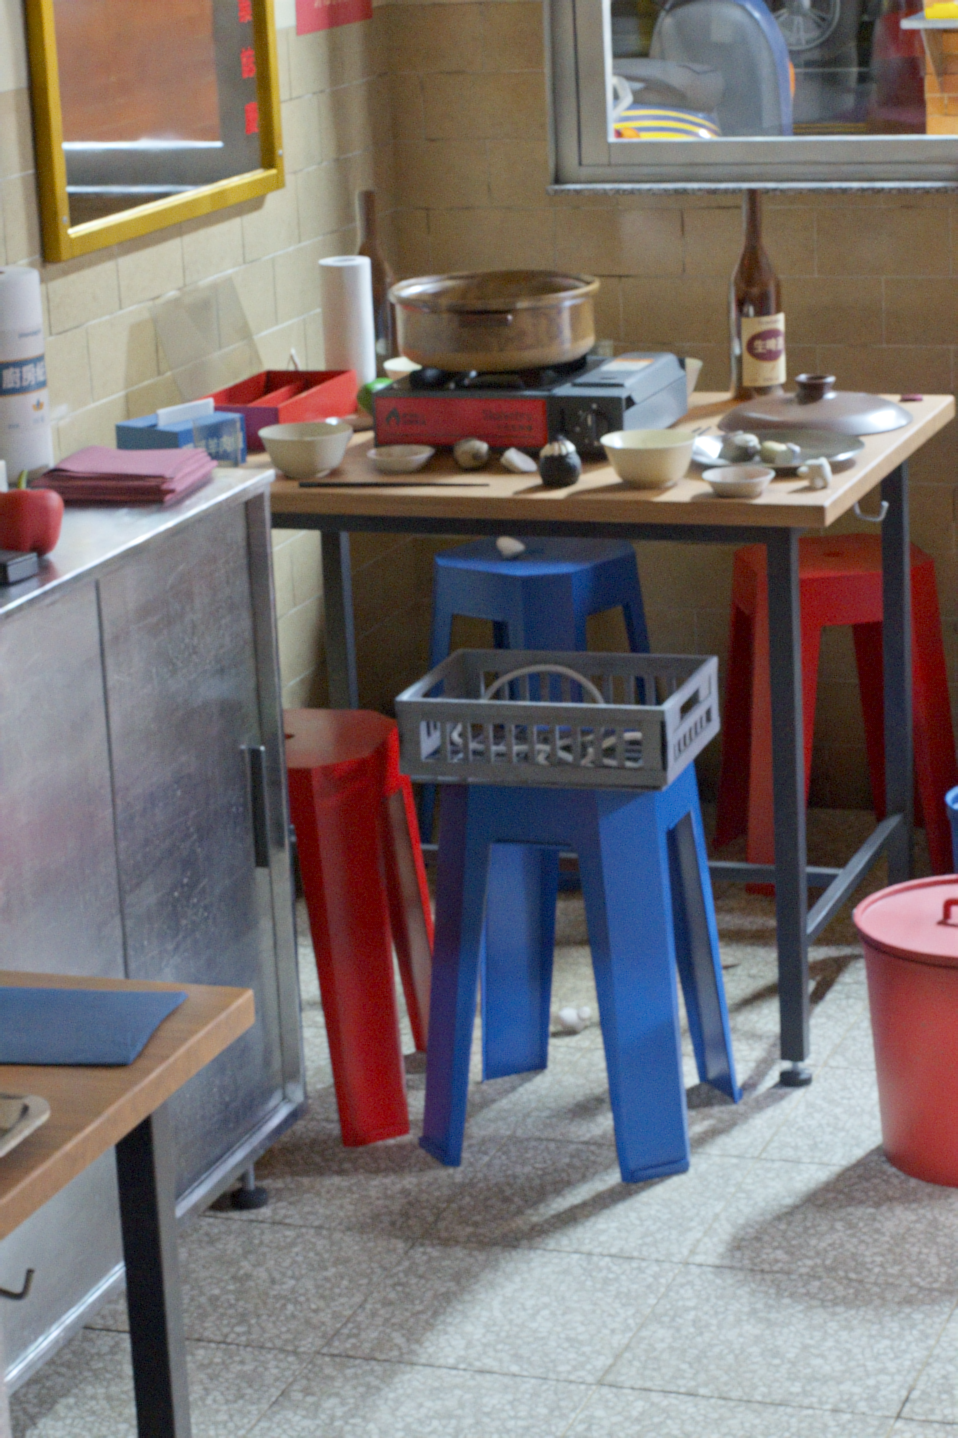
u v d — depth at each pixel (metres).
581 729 4.284
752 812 5.133
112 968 3.624
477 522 4.357
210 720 3.873
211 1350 3.753
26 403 3.911
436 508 4.318
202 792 3.861
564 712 4.039
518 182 5.441
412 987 4.558
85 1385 3.686
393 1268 3.935
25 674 3.412
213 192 4.805
